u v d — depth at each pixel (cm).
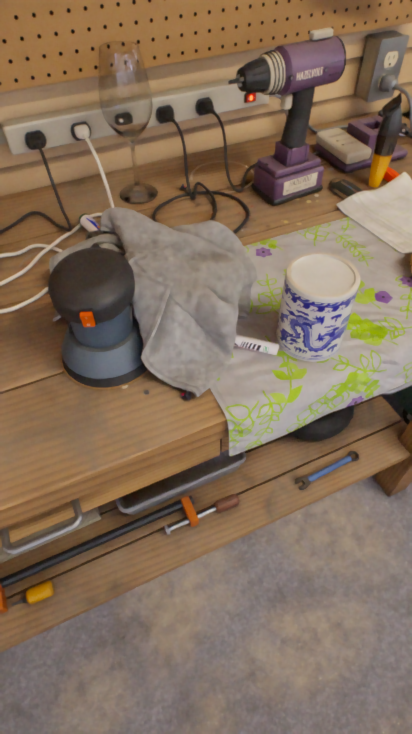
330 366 54.9
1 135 75.3
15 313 62.3
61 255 62.6
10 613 97.5
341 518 133.7
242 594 121.0
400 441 122.6
